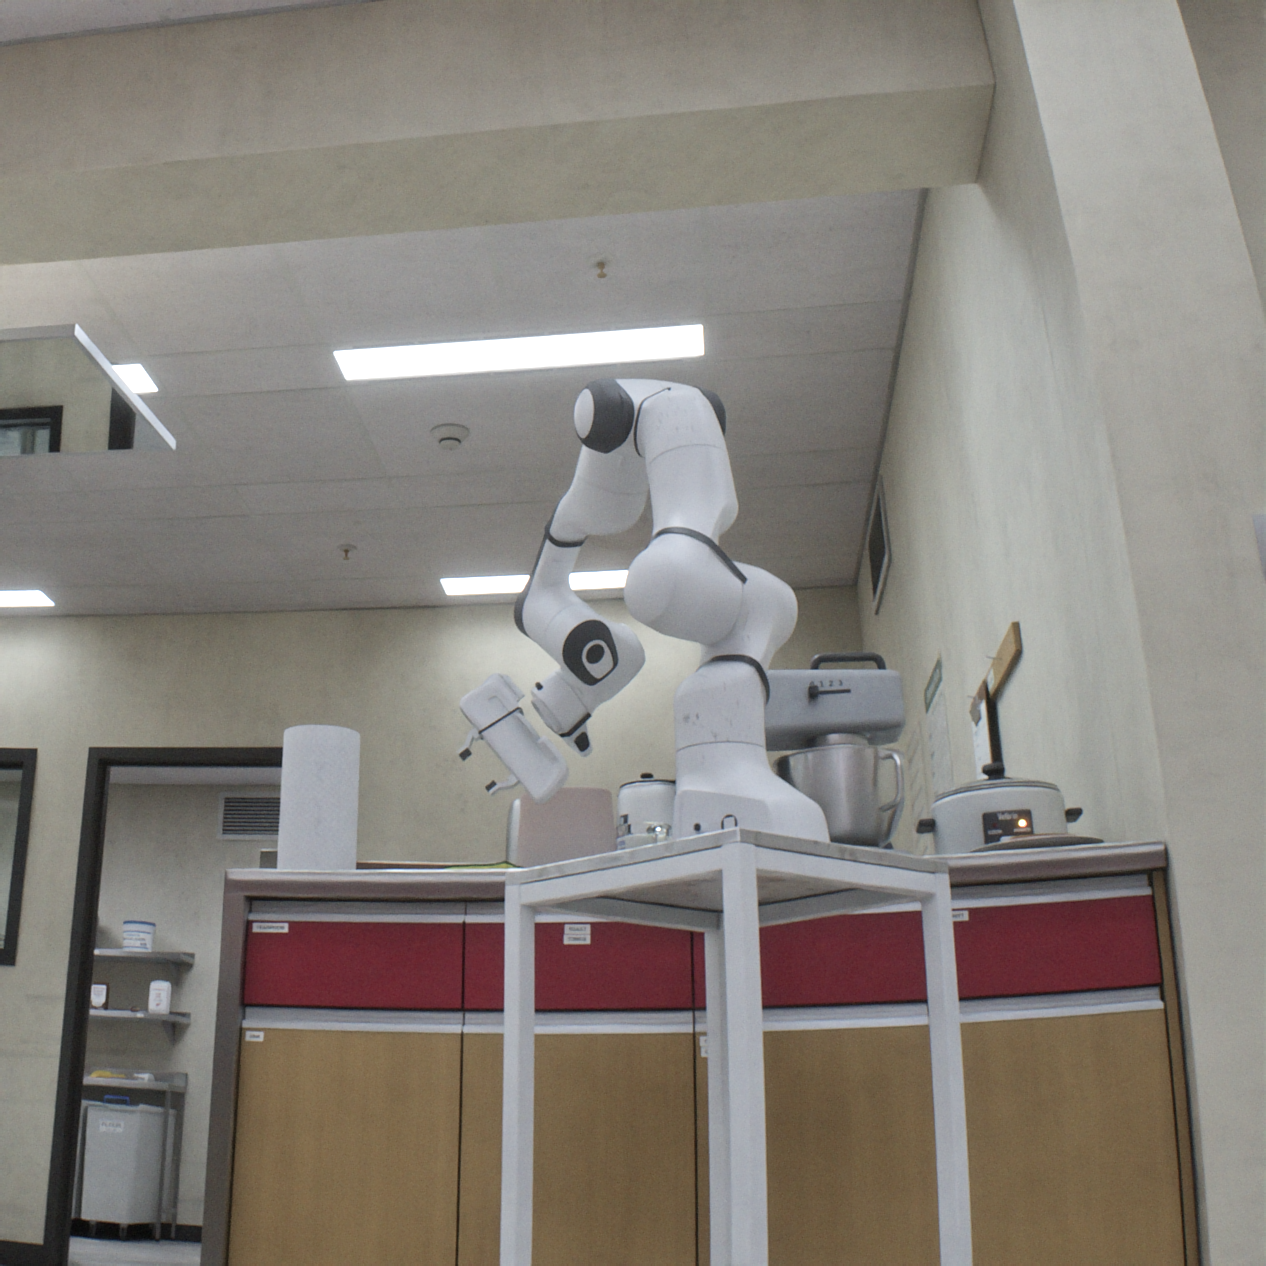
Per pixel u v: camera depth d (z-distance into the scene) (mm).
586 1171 2144
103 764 7139
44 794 7071
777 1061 2151
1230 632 2228
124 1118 8753
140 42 3715
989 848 2256
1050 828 2457
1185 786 2142
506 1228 1717
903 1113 2067
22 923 6796
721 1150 1907
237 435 5619
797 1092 2122
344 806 2539
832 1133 2081
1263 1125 1884
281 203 3640
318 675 7030
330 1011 2368
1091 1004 2079
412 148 3425
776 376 5012
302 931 2426
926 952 1771
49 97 3705
